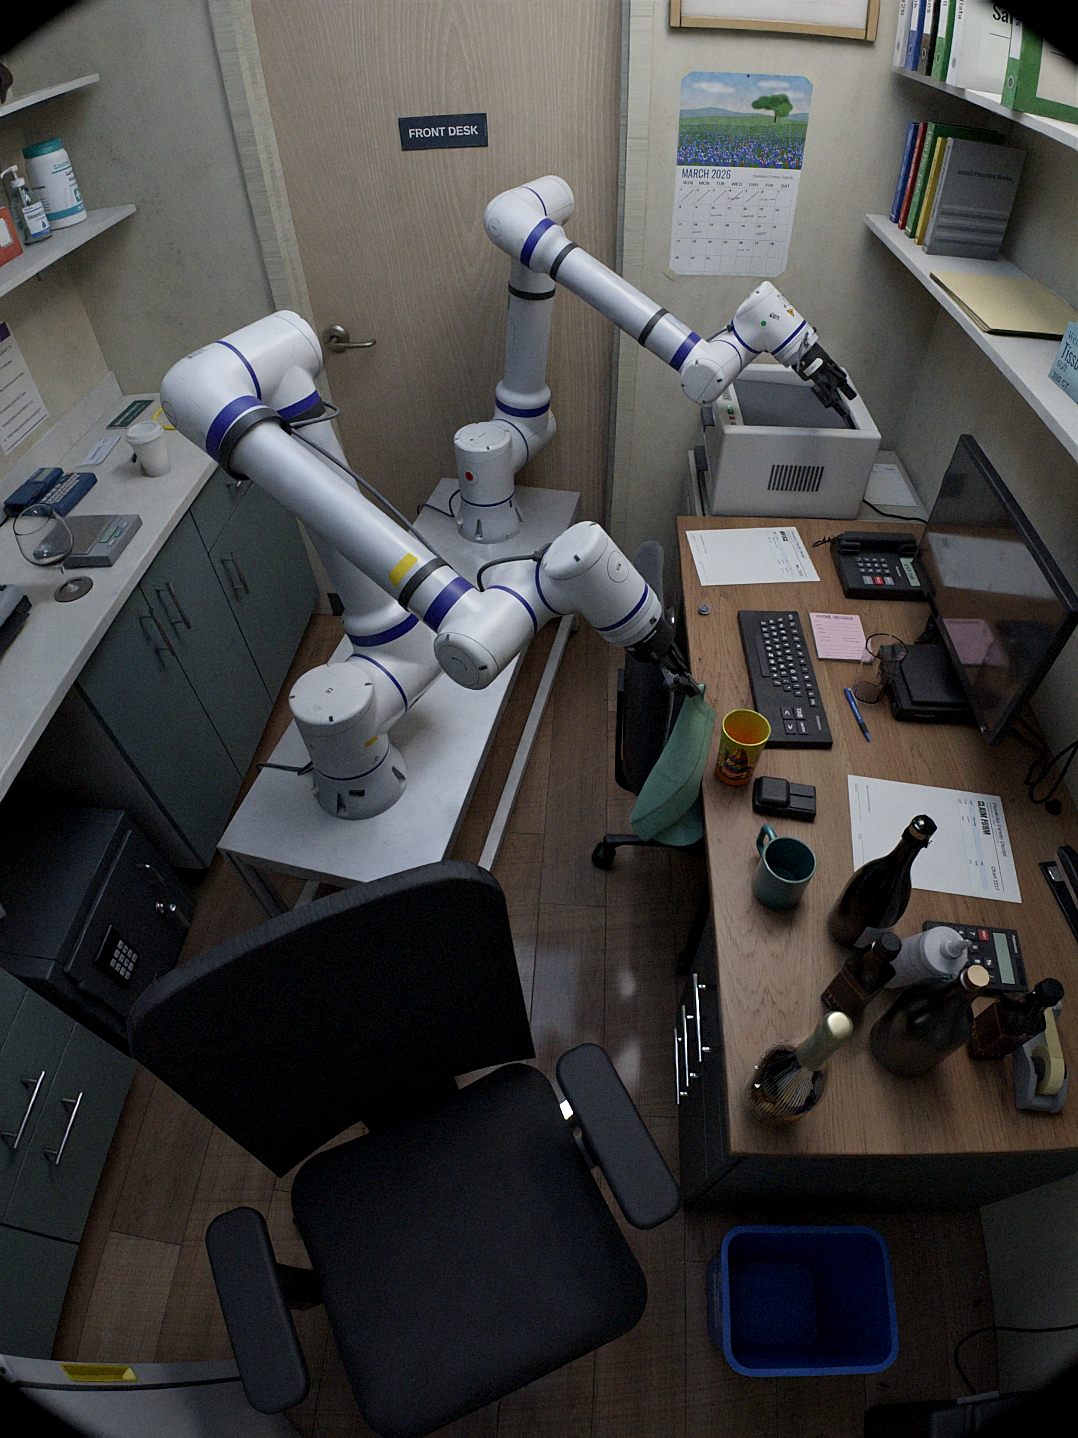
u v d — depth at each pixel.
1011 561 1.122
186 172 1.685
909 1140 0.916
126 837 1.652
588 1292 1.019
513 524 2.107
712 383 1.523
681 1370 1.286
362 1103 1.140
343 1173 1.140
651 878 2.014
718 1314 1.187
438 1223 1.092
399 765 1.525
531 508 2.224
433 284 1.960
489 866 1.899
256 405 1.025
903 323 1.846
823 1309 1.307
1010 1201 1.323
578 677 2.532
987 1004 1.029
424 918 0.888
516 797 2.079
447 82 1.588
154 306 1.953
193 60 1.487
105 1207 1.495
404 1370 0.955
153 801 1.725
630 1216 0.935
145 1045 0.777
